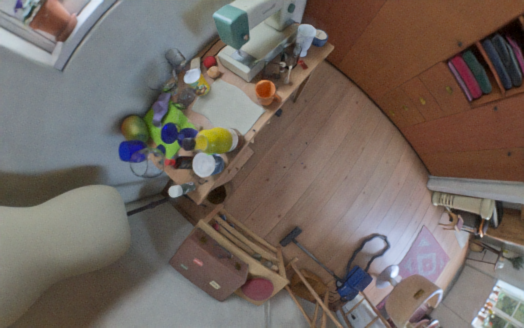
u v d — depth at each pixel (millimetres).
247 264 789
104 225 309
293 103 1327
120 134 487
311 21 984
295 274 1240
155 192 1110
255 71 531
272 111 560
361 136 1316
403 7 421
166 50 428
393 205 1282
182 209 1261
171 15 330
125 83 374
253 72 524
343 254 1257
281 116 1320
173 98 562
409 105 945
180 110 559
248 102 559
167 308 434
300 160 1302
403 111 1048
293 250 1261
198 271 650
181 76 567
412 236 1261
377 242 1261
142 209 601
